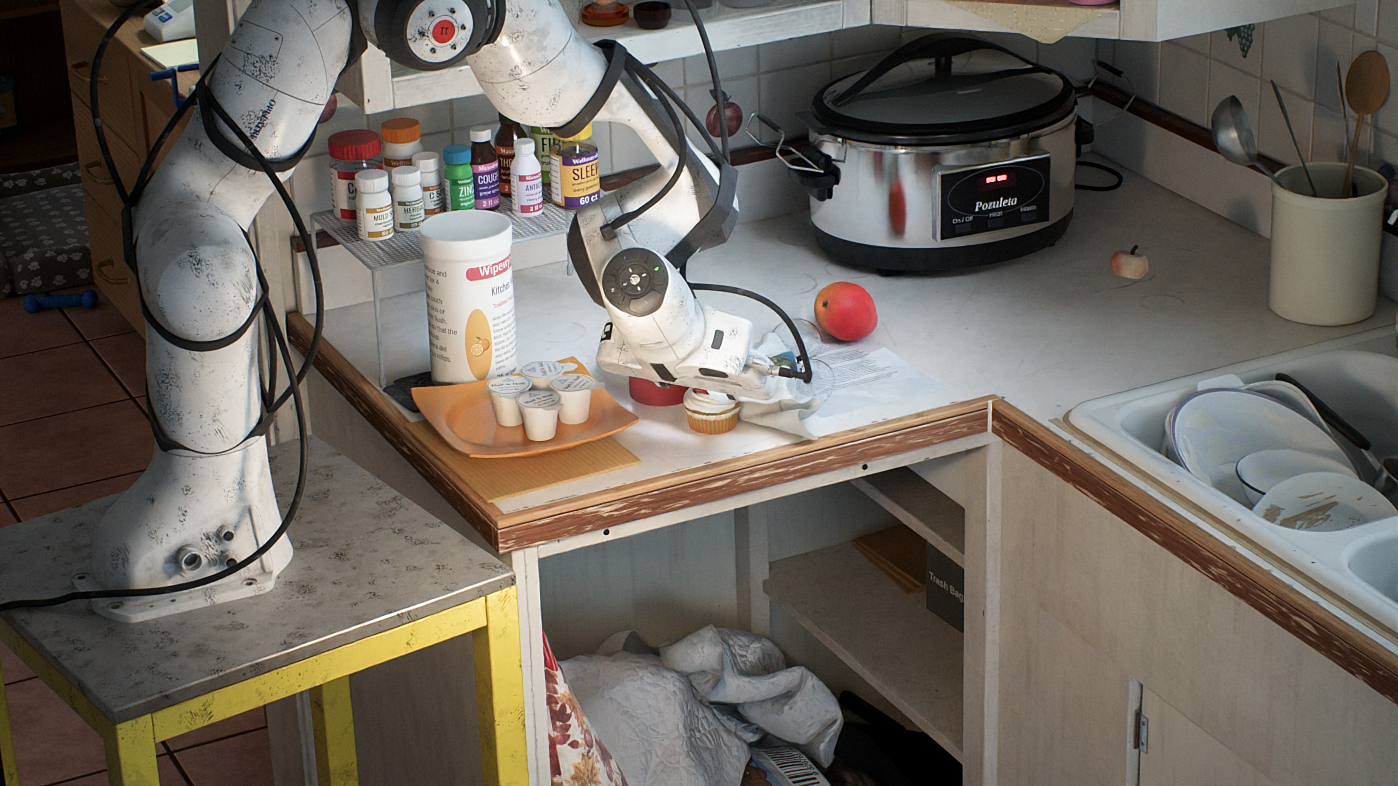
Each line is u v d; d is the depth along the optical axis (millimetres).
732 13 3415
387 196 3379
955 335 3460
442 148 3615
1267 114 3706
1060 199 3663
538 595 3103
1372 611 2770
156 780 2663
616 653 3905
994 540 3384
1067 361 3376
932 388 3315
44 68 6971
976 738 3507
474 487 3098
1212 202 3823
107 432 5501
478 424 3217
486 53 2771
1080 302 3545
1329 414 3257
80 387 5708
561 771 3219
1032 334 3455
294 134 2693
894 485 3664
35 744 4421
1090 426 3180
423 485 3298
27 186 6648
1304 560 2865
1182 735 3131
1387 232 3502
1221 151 3405
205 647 2717
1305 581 2846
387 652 2781
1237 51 3736
